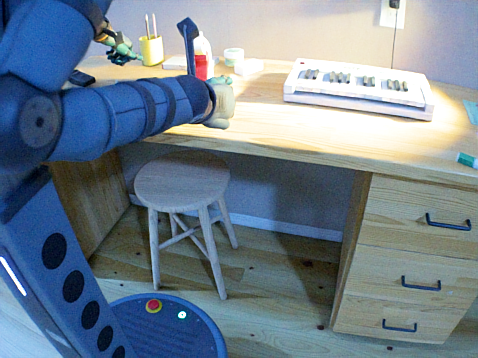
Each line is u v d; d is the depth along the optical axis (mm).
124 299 998
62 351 584
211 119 563
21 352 1022
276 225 1500
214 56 1077
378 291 903
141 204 1668
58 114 232
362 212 792
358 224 815
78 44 231
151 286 1302
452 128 734
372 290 907
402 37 933
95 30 250
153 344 880
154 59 1078
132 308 972
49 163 1121
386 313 949
